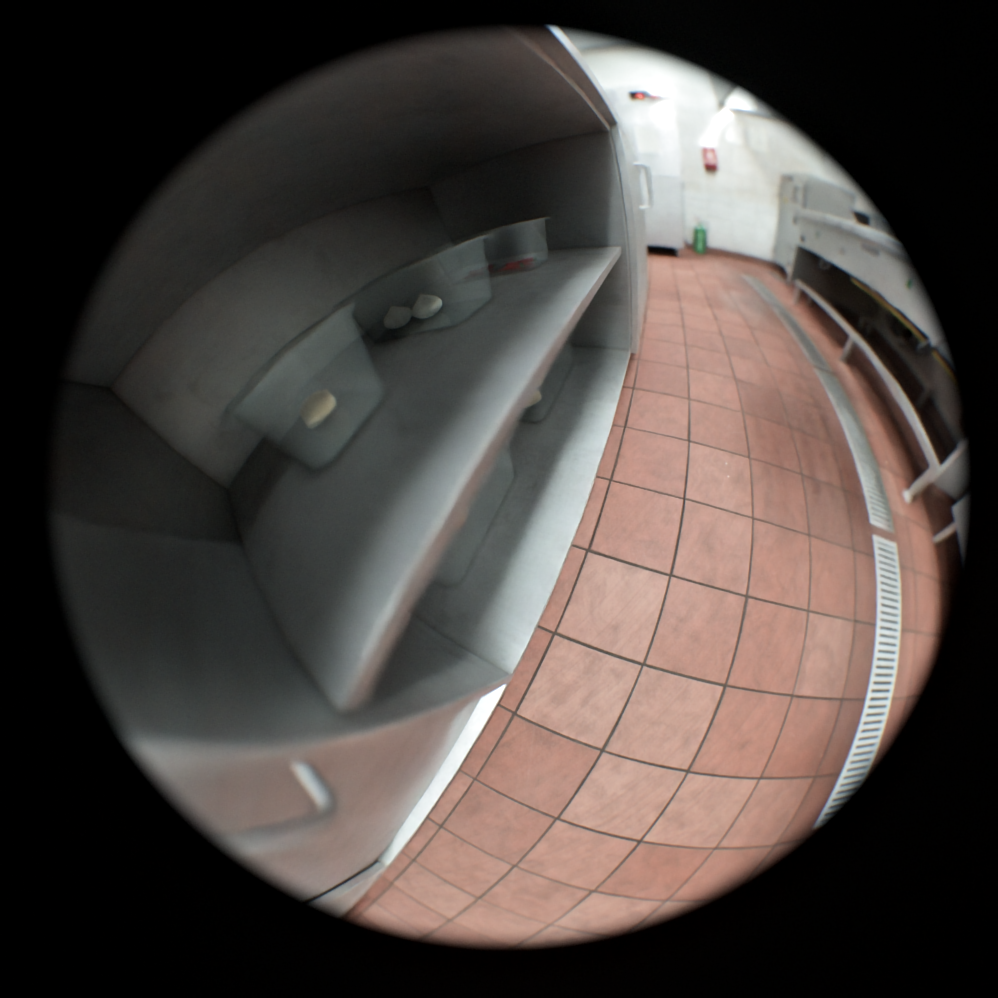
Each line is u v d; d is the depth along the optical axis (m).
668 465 0.630
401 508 0.151
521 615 0.391
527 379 0.187
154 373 0.138
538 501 0.497
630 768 0.288
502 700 0.445
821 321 0.755
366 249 0.389
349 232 0.334
